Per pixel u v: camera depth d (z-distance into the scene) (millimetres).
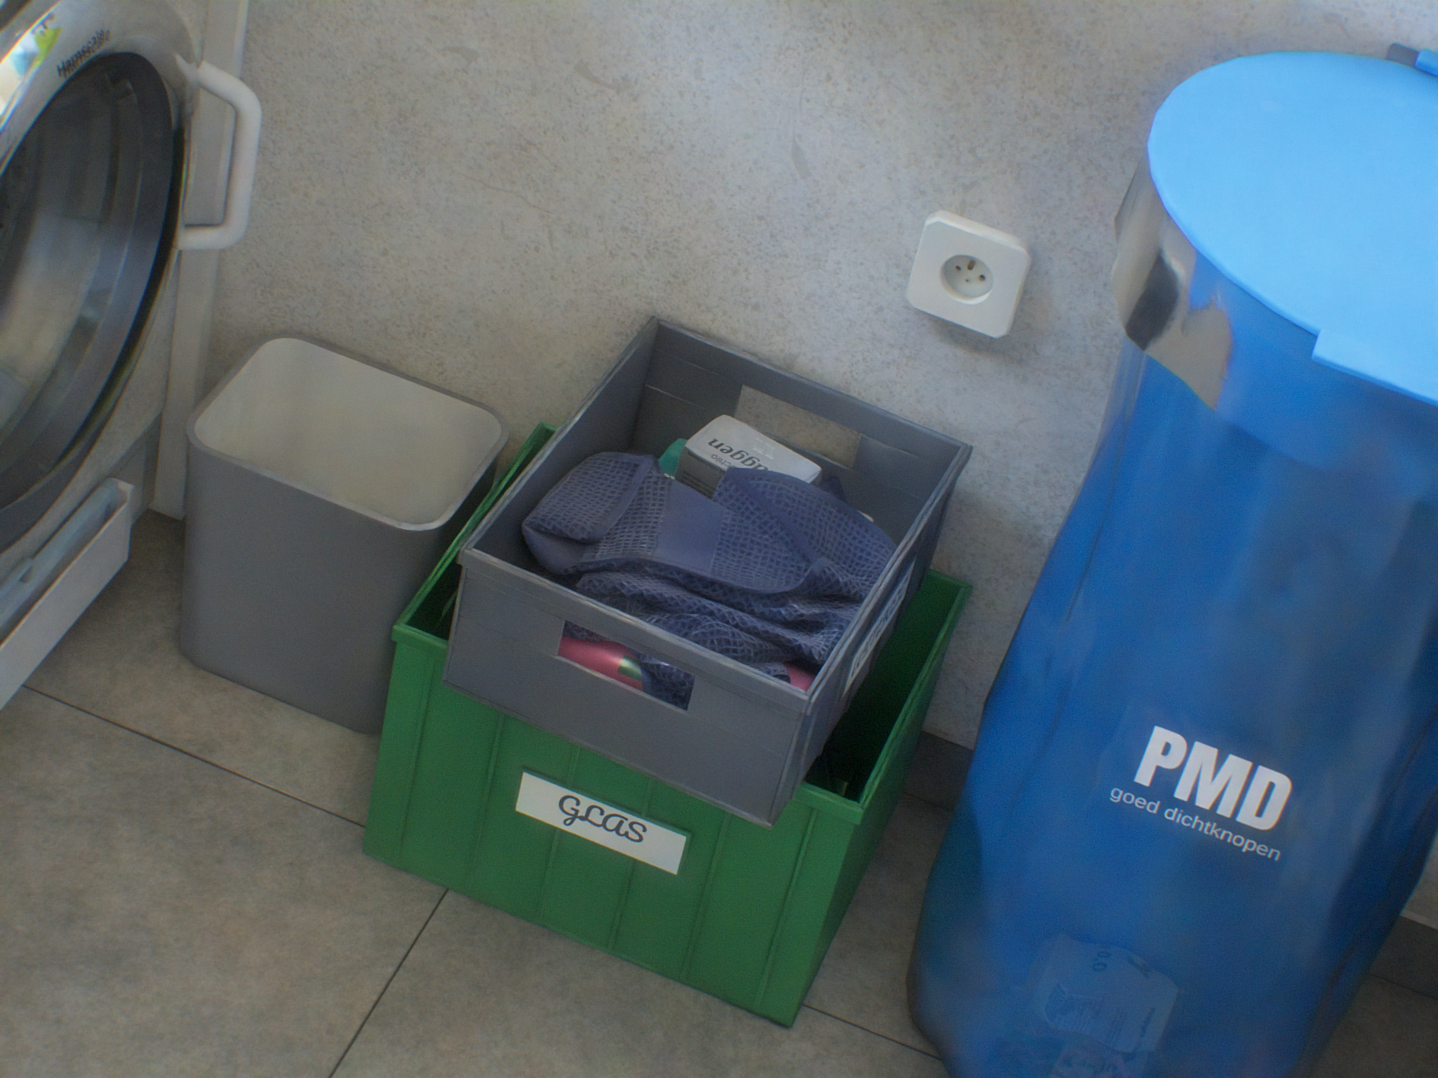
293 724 2506
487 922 2382
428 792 2347
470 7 2302
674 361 2398
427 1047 2275
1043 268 2261
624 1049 2310
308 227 2470
